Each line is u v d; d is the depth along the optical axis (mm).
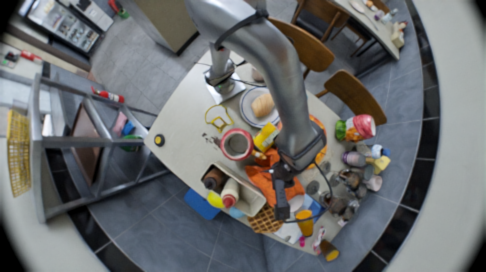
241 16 75
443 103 197
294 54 92
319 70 649
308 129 156
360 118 397
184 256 479
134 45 1386
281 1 1446
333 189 517
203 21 87
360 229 395
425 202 173
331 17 666
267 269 670
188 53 1355
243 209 433
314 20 909
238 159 369
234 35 86
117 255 238
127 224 409
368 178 424
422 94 340
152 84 1324
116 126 672
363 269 231
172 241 524
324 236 494
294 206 470
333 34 1399
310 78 1330
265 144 460
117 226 353
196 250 568
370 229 346
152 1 598
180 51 1315
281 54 88
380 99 737
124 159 661
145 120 1288
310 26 905
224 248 712
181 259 449
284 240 491
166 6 737
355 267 267
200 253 562
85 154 354
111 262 193
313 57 612
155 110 1297
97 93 898
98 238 227
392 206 314
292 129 153
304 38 548
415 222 172
